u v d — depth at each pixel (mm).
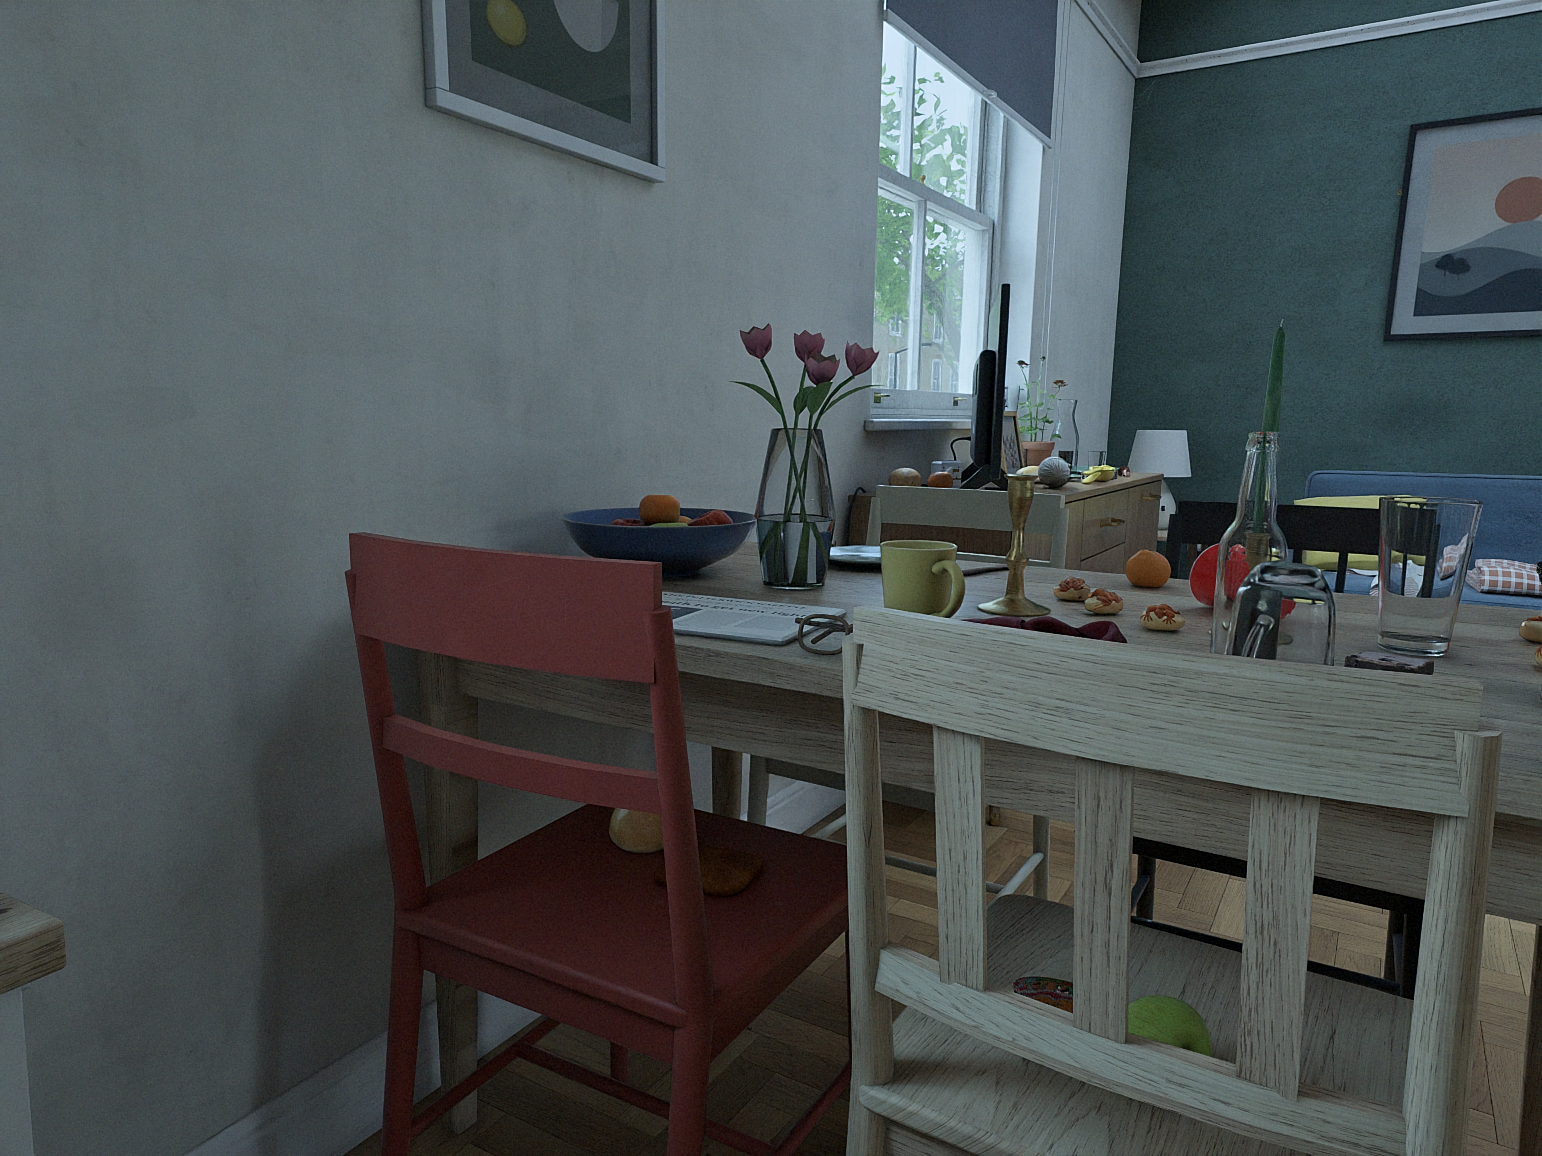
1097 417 4607
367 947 1432
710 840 1320
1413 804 575
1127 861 664
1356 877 840
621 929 1093
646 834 1269
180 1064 1223
